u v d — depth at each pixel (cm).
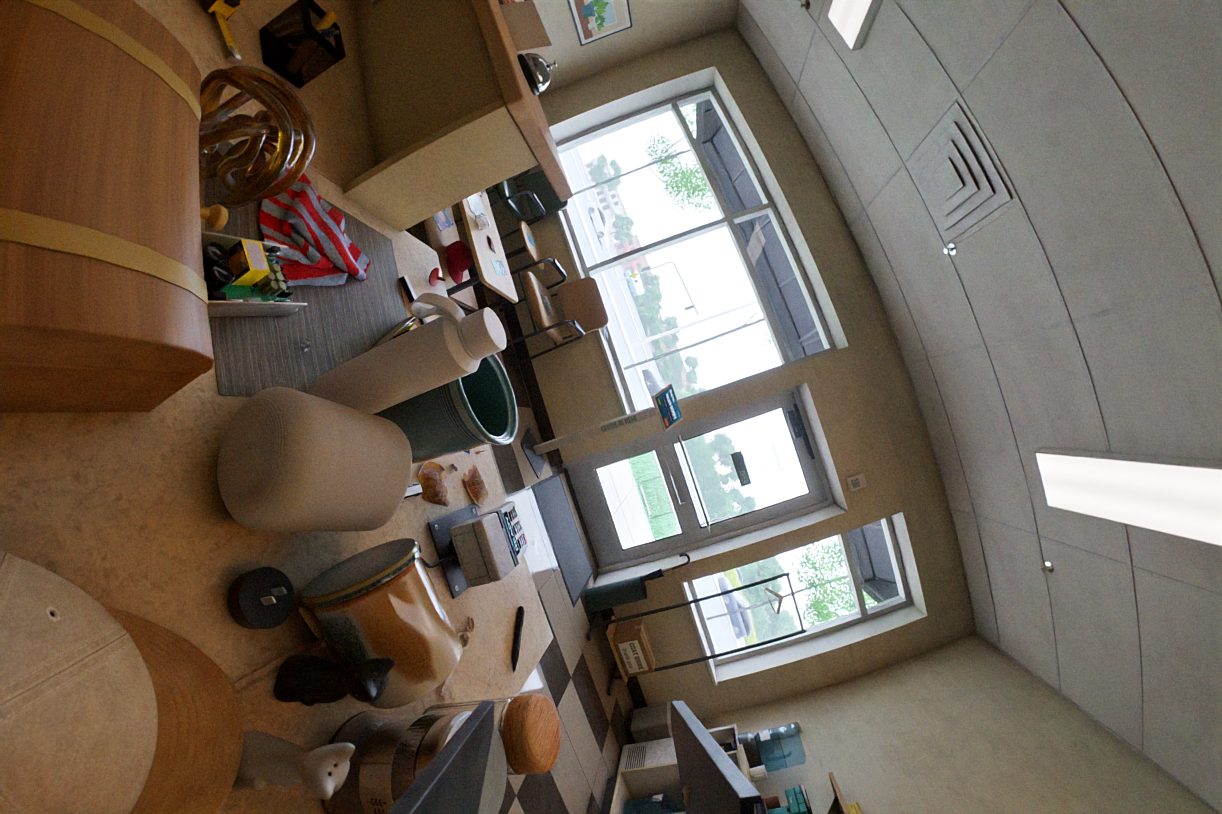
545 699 39.9
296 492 26.6
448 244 235.2
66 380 15.8
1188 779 88.1
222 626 24.9
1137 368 109.0
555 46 298.0
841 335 301.3
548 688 199.8
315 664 27.6
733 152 449.2
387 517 37.0
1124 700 127.5
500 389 58.9
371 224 63.8
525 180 330.9
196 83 23.0
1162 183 80.1
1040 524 181.0
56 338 12.8
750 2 273.2
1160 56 64.3
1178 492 95.6
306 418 28.0
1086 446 141.7
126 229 16.3
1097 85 86.8
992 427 206.7
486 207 246.3
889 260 259.9
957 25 126.9
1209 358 81.0
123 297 15.8
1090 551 147.4
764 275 460.3
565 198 80.7
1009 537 210.2
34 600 10.4
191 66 22.1
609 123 361.4
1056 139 110.9
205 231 29.7
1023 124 121.8
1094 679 147.7
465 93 67.4
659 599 314.1
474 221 215.3
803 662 291.3
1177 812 83.2
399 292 67.0
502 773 30.9
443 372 39.4
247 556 29.2
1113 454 125.5
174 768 16.0
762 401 333.7
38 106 11.5
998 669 219.6
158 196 18.6
